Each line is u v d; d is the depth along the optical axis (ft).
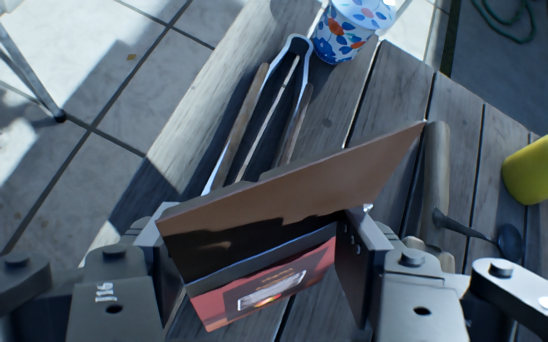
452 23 5.467
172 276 0.346
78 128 3.209
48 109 3.192
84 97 3.325
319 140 1.401
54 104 2.953
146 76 3.592
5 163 2.916
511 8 6.267
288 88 1.447
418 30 5.127
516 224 1.561
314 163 0.274
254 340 1.078
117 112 3.371
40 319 0.243
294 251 0.445
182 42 3.860
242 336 1.072
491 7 6.041
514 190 1.584
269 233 0.359
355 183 0.348
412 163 1.494
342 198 0.367
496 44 5.648
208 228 0.287
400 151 0.331
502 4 6.212
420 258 0.274
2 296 0.213
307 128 1.405
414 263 0.275
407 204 1.438
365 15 1.292
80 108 3.277
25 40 3.346
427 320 0.179
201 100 1.311
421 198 1.446
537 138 1.822
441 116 1.650
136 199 1.122
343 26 1.345
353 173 0.324
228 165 1.158
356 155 0.294
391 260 0.281
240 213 0.290
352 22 1.300
